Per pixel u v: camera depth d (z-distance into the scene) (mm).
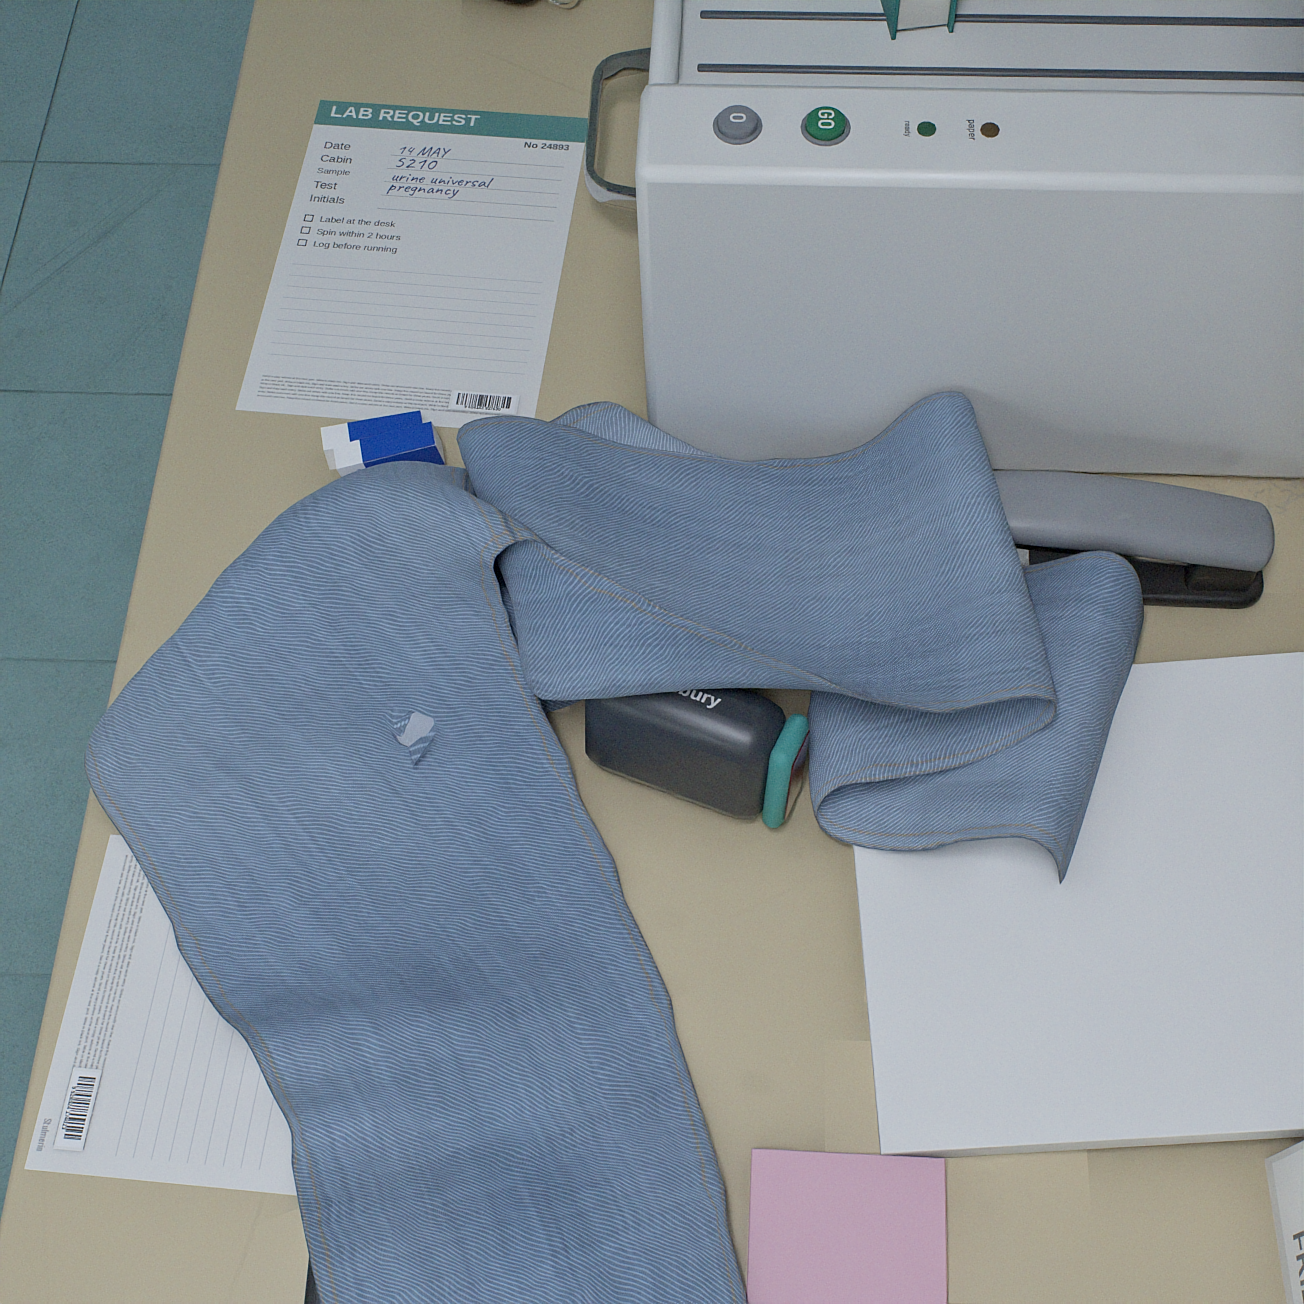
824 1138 812
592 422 941
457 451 986
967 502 867
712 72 901
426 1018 813
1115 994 819
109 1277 793
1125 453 945
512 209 1062
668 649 814
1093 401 912
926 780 862
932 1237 781
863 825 863
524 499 880
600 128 1089
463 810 878
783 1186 793
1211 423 922
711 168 800
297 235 1057
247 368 1014
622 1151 799
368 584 848
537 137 1087
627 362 1010
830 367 900
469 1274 763
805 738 842
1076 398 911
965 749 852
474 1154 806
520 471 889
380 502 844
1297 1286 769
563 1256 764
